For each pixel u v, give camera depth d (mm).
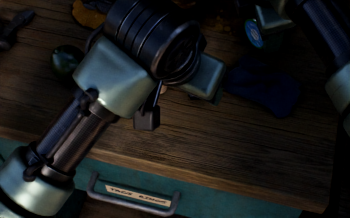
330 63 464
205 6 847
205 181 704
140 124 524
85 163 801
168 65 468
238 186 688
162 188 805
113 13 456
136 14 448
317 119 730
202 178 697
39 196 469
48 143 475
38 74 781
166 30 440
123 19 453
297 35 811
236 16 834
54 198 478
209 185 712
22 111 746
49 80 774
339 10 463
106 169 799
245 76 742
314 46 487
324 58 476
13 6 855
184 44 460
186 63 504
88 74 456
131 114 479
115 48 465
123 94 456
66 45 737
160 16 445
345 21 459
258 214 791
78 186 909
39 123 735
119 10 453
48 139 476
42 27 830
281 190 675
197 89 566
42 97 759
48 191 470
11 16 844
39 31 826
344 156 1139
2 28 816
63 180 484
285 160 697
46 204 476
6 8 853
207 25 826
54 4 856
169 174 716
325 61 476
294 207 699
